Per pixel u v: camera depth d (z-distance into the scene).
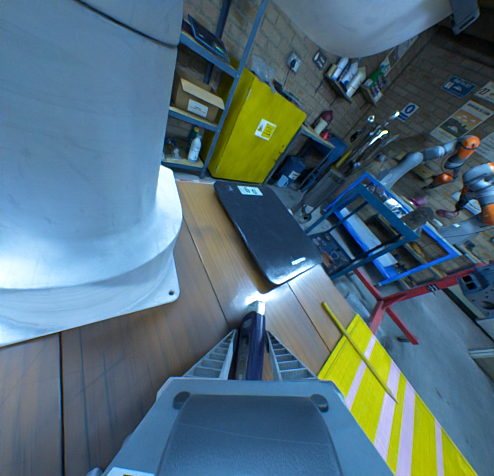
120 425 0.106
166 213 0.133
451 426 1.266
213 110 1.232
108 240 0.094
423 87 2.222
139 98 0.057
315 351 0.210
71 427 0.097
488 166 1.421
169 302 0.162
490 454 1.290
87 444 0.096
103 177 0.067
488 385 1.960
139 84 0.055
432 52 2.131
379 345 0.275
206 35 0.948
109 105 0.052
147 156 0.077
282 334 0.201
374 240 2.157
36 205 0.065
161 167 0.164
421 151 1.896
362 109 2.604
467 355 2.176
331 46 0.072
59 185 0.061
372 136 1.463
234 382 0.067
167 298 0.158
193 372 0.096
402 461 0.178
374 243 2.112
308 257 0.301
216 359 0.114
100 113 0.052
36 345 0.108
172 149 1.323
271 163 1.917
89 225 0.081
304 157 2.748
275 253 0.261
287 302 0.235
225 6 1.083
